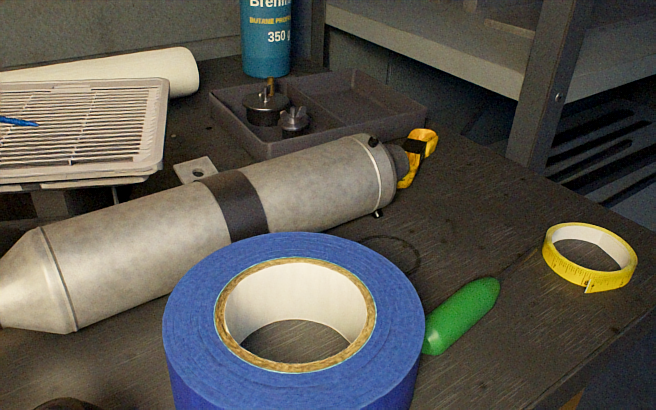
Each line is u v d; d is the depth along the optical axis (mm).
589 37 712
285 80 636
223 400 235
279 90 638
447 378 310
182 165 401
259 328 336
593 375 351
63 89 488
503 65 591
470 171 525
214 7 763
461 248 418
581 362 326
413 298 297
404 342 269
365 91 673
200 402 240
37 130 414
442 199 478
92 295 302
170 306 282
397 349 265
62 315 296
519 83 578
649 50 672
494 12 811
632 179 1215
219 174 369
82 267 298
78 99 476
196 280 301
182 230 329
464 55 627
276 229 366
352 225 437
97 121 437
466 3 804
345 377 249
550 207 475
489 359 324
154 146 398
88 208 430
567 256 415
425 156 540
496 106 1313
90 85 497
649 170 1257
